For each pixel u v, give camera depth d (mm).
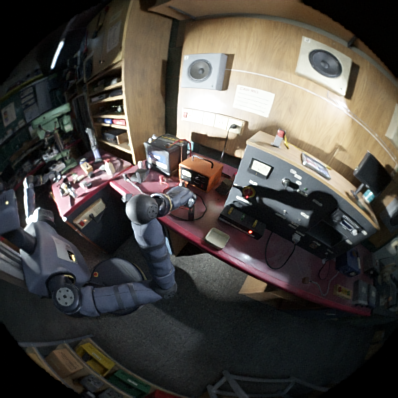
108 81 569
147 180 742
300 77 294
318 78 218
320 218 387
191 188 732
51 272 184
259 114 568
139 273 883
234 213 583
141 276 871
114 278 808
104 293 254
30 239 169
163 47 395
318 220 398
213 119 700
